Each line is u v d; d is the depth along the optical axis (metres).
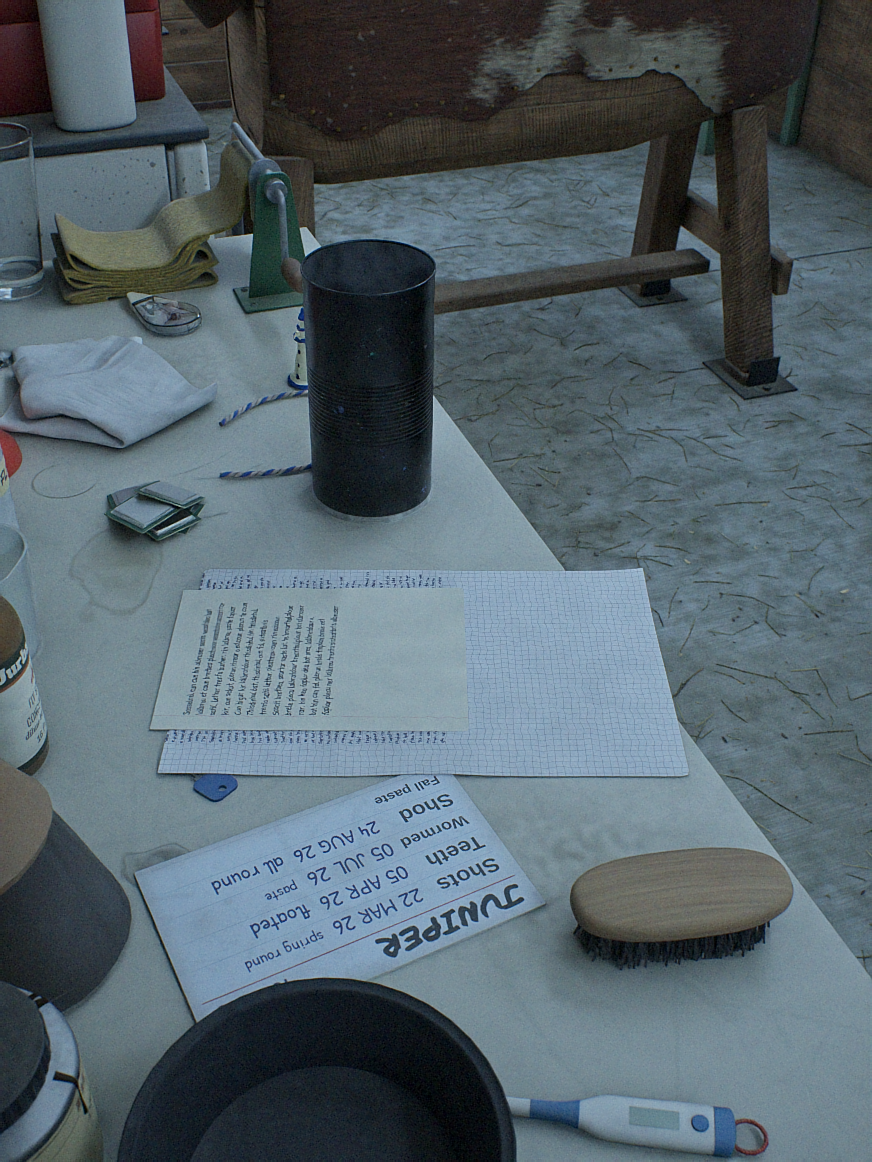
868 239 3.826
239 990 0.672
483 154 2.643
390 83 2.447
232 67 2.633
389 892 0.725
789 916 0.717
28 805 0.656
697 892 0.681
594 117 2.656
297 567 0.974
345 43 2.377
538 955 0.694
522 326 3.319
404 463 0.997
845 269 3.644
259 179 1.274
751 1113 0.621
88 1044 0.647
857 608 2.389
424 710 0.847
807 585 2.444
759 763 2.062
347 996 0.621
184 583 0.956
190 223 1.365
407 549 0.995
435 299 2.945
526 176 4.212
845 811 1.980
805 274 3.611
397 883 0.730
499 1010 0.667
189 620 0.919
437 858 0.745
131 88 1.464
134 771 0.801
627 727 0.837
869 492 2.708
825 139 4.351
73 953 0.660
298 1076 0.629
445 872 0.737
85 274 1.320
